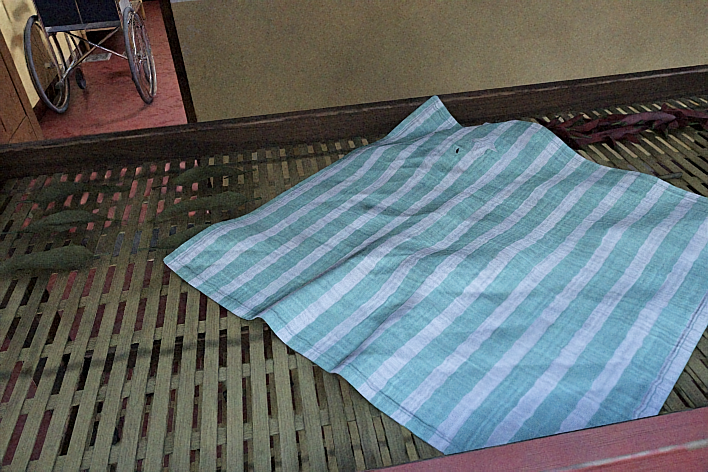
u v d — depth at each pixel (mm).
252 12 1971
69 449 347
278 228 524
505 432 342
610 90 695
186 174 600
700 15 2274
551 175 578
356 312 430
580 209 527
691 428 284
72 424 719
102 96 3935
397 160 594
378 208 544
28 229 532
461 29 2135
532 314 421
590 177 569
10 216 565
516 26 2166
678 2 2225
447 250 472
